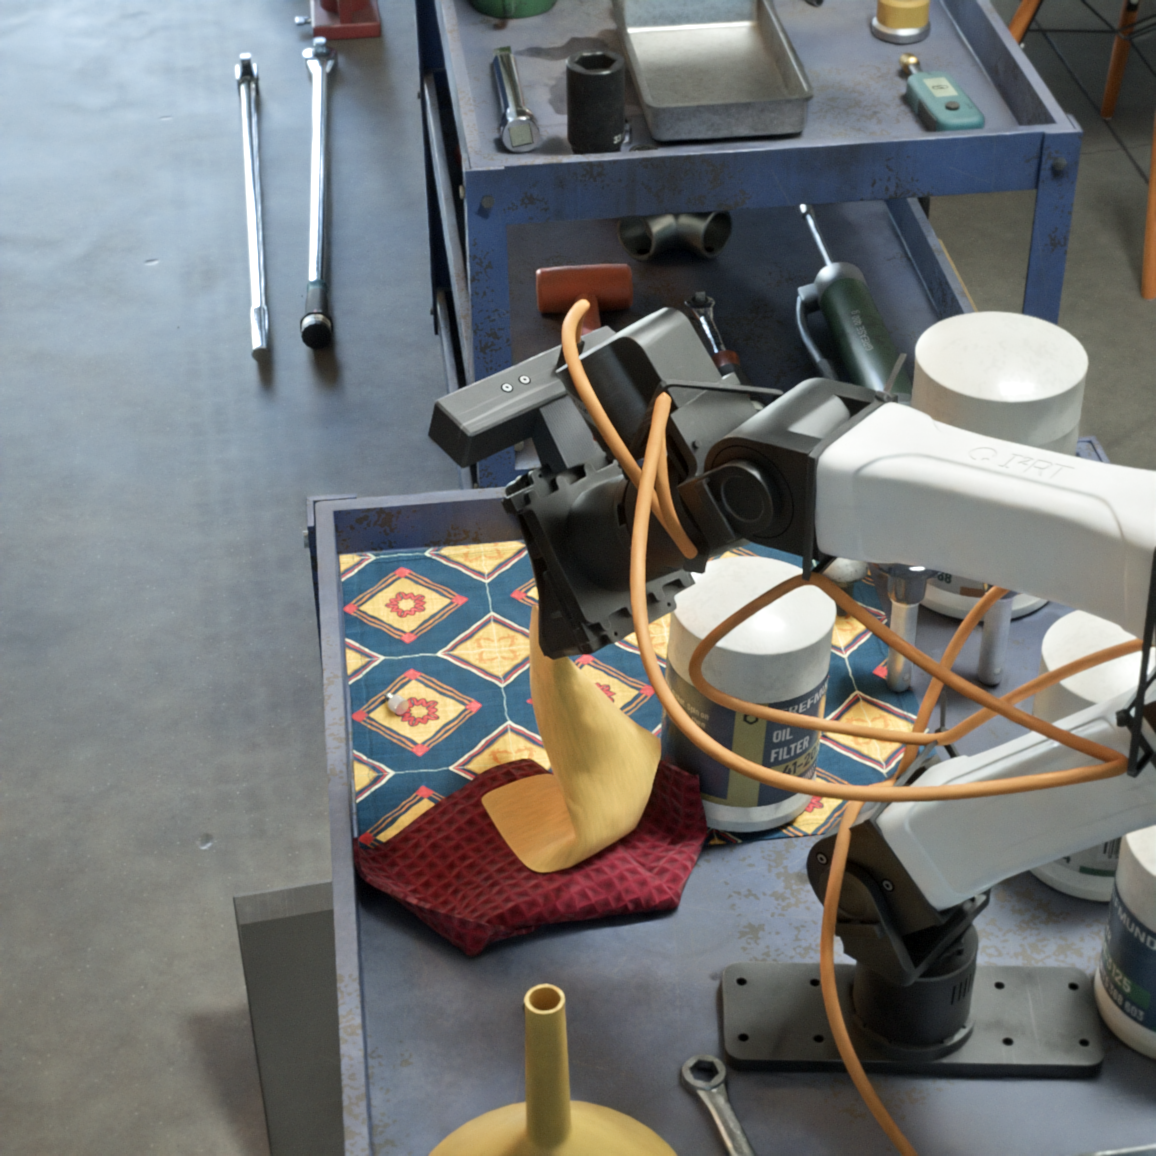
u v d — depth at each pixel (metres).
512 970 1.258
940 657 1.474
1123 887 1.168
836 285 2.478
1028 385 1.401
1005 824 1.063
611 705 1.302
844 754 1.396
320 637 1.590
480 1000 1.240
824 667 1.297
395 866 1.318
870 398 1.057
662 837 1.329
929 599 1.506
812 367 2.442
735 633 1.262
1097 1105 1.177
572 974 1.255
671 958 1.263
